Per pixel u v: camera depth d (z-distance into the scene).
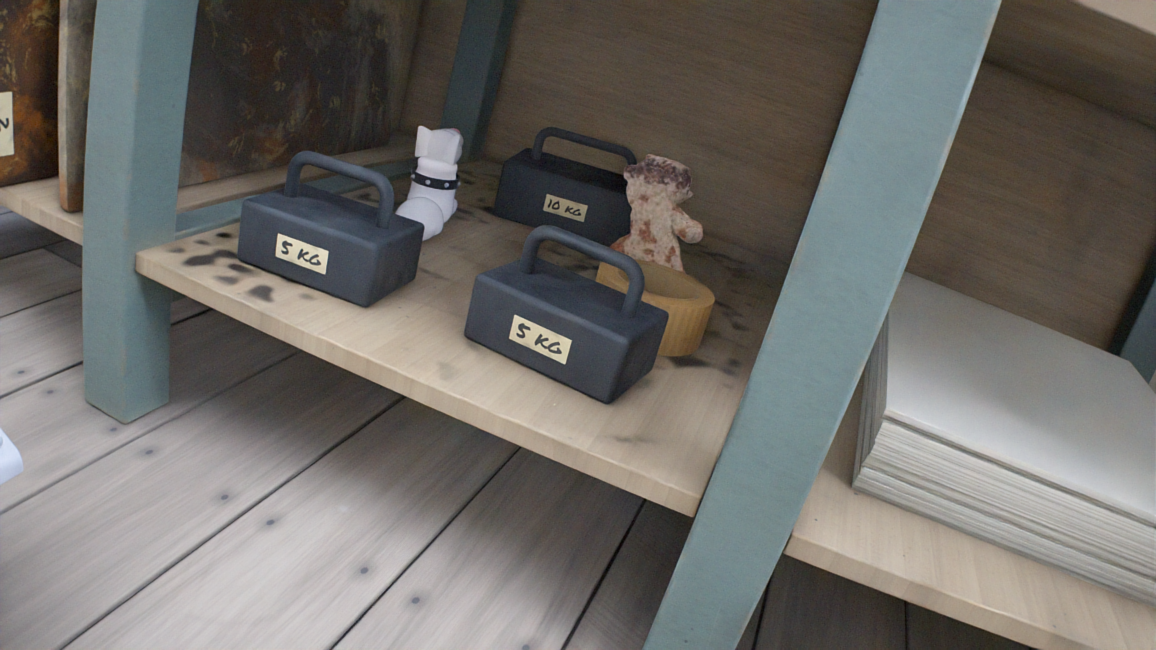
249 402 0.764
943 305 0.857
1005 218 1.001
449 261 0.778
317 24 0.907
